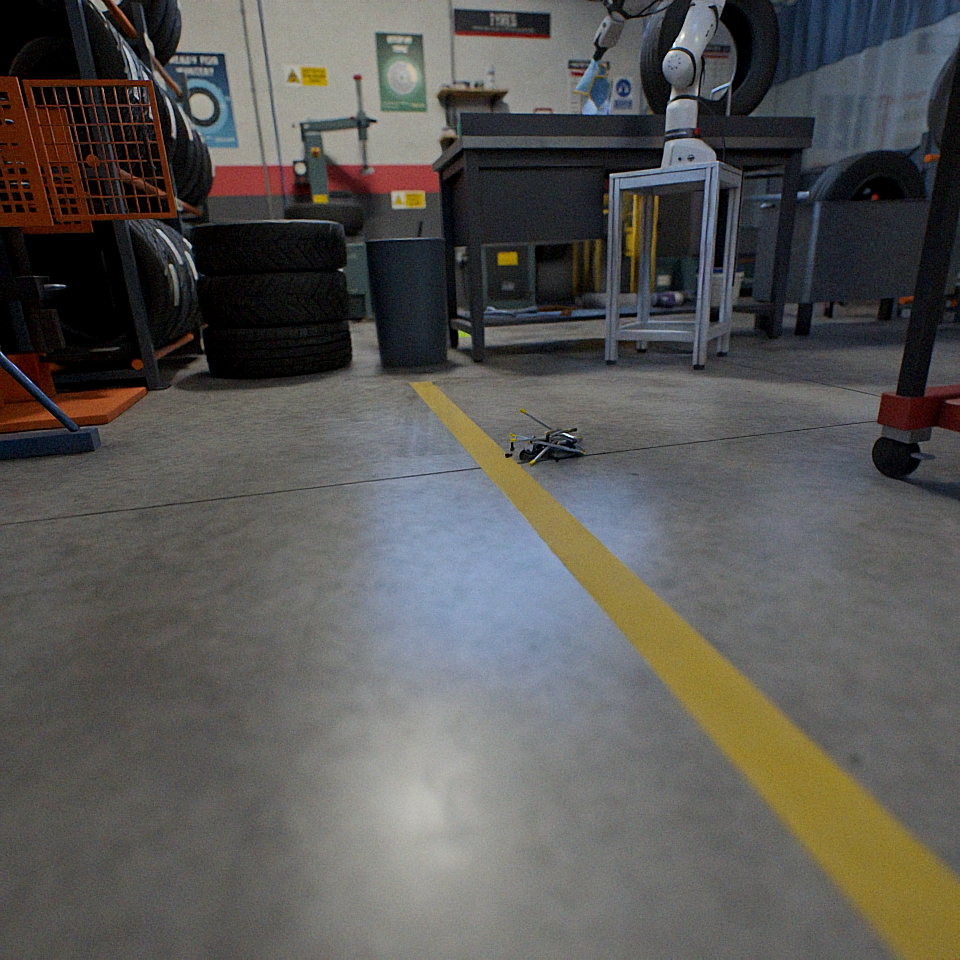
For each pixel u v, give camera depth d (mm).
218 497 1205
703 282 2217
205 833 481
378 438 1573
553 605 777
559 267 6300
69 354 2120
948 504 1028
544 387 2118
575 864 443
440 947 393
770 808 481
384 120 5506
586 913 410
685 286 5848
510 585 830
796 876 428
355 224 4931
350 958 389
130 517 1123
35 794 524
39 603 836
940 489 1092
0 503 1223
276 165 5406
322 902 424
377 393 2138
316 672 668
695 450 1367
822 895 415
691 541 935
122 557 963
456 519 1052
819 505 1046
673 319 4182
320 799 507
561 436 1374
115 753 566
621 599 784
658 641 695
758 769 518
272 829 482
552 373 2374
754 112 6308
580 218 2660
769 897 415
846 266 3037
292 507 1138
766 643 684
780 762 524
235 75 5135
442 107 5589
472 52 5513
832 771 512
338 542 983
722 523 992
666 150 2285
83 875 451
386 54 5354
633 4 2430
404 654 692
